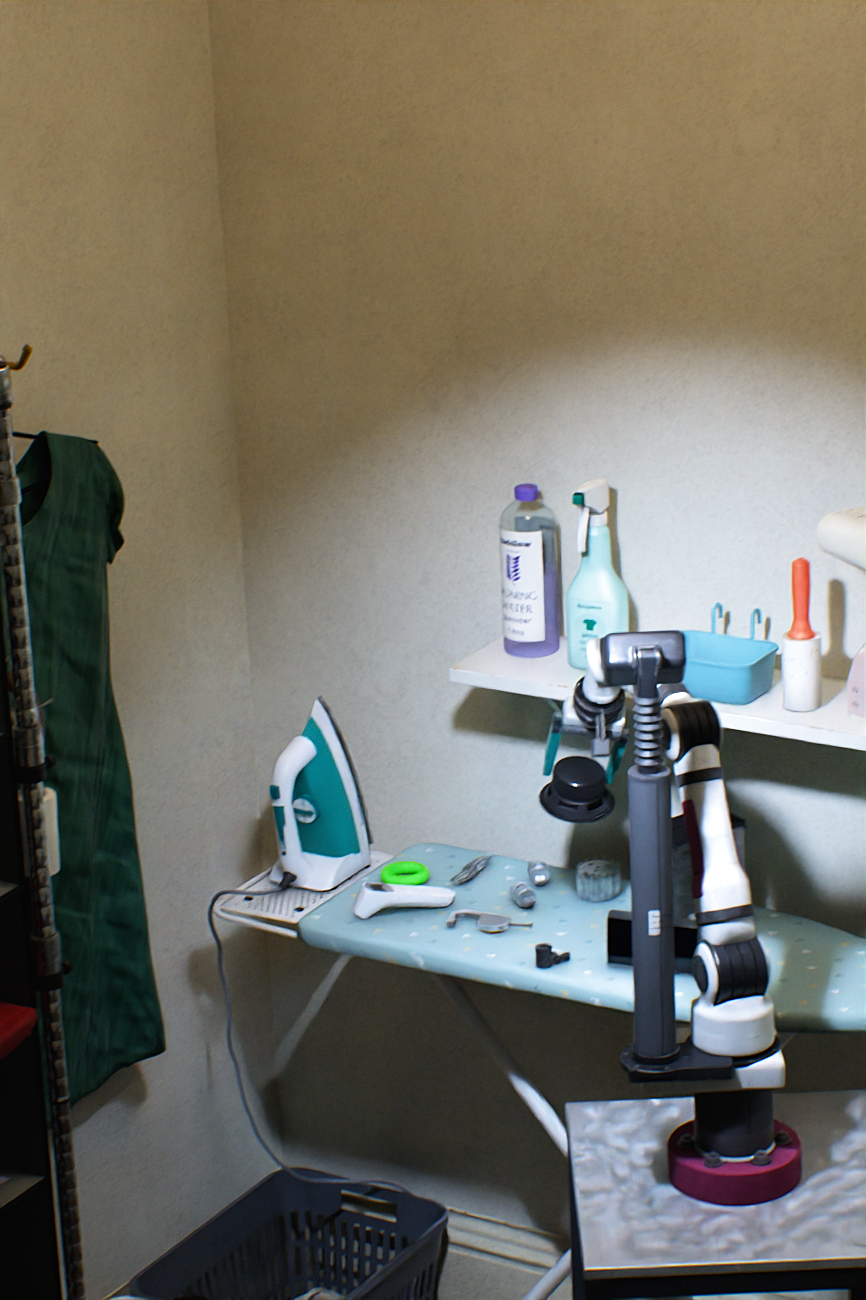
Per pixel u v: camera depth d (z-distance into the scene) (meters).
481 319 4.813
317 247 4.924
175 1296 5.203
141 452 4.908
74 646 4.683
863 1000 4.515
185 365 4.972
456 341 4.847
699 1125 4.292
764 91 4.471
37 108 4.594
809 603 4.527
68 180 4.674
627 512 4.782
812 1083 4.912
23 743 4.005
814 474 4.606
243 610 5.192
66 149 4.660
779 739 4.764
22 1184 4.184
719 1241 4.176
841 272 4.492
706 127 4.533
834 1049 4.873
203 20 4.892
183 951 5.180
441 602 5.000
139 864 4.869
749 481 4.663
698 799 4.224
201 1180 5.312
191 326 4.971
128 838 4.848
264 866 5.336
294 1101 5.454
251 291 5.011
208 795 5.180
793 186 4.491
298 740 4.956
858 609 4.634
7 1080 4.188
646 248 4.637
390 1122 5.360
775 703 4.597
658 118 4.567
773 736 4.767
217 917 5.248
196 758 5.138
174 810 5.107
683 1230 4.206
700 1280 4.136
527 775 5.013
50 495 4.578
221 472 5.090
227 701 5.189
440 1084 5.282
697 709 4.240
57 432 4.731
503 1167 5.266
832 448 4.579
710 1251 4.154
